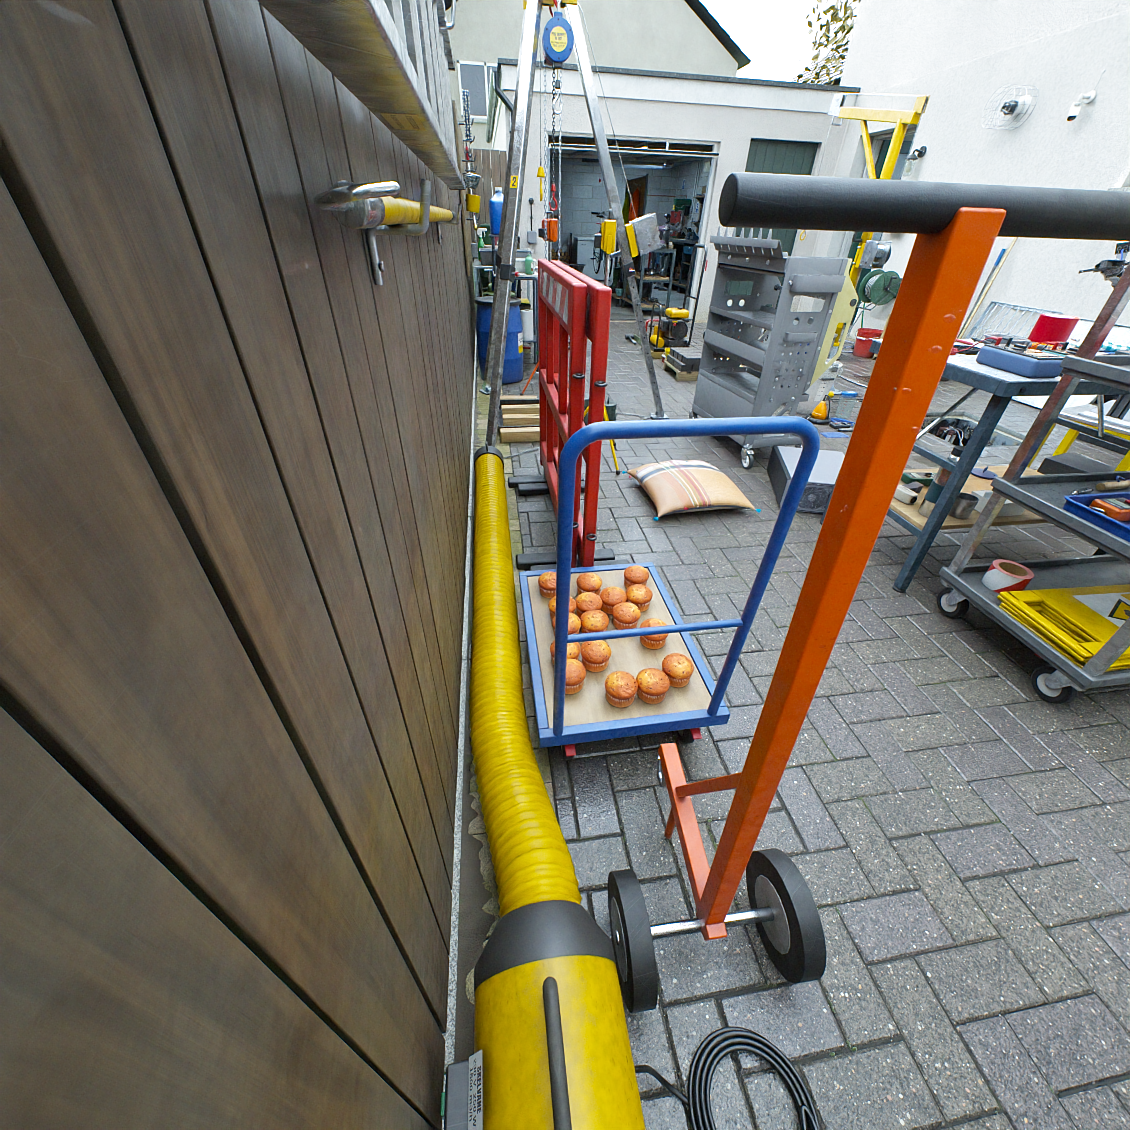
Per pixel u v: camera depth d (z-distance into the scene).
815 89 5.791
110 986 0.164
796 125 5.984
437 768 0.872
